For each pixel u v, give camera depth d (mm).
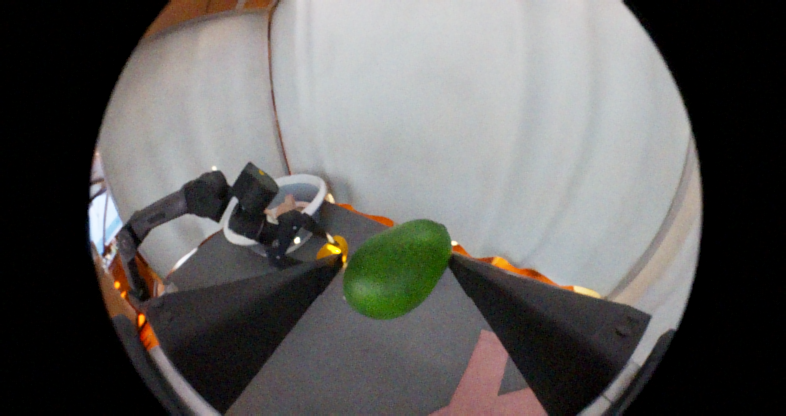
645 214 107
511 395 147
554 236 314
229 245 480
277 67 480
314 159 658
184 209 136
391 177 505
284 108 591
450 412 148
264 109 597
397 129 409
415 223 117
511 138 265
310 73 442
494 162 315
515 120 243
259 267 419
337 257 117
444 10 185
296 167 767
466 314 323
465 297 358
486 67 232
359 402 177
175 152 282
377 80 363
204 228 485
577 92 147
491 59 216
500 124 271
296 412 132
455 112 314
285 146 733
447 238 113
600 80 99
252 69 445
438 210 466
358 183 567
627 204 143
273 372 193
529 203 326
